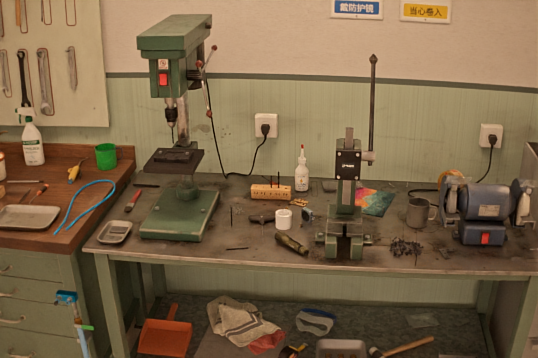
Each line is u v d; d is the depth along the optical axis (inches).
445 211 78.29
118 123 97.92
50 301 81.40
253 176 98.01
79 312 80.69
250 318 98.46
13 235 75.99
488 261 73.74
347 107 92.44
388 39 87.40
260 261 74.84
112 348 85.82
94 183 91.05
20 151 101.45
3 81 94.57
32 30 91.38
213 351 93.13
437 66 88.10
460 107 90.20
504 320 95.96
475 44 85.95
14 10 90.26
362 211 86.50
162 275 105.85
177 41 70.33
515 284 91.61
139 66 93.52
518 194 75.15
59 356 85.82
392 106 91.51
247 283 107.70
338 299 106.92
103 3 89.87
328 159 96.28
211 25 80.83
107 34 91.89
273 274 106.27
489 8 83.45
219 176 98.06
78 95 95.16
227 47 90.75
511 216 77.95
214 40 90.52
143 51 71.47
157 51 71.17
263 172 98.50
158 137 98.12
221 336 96.62
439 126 91.86
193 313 102.29
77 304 80.13
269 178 97.28
